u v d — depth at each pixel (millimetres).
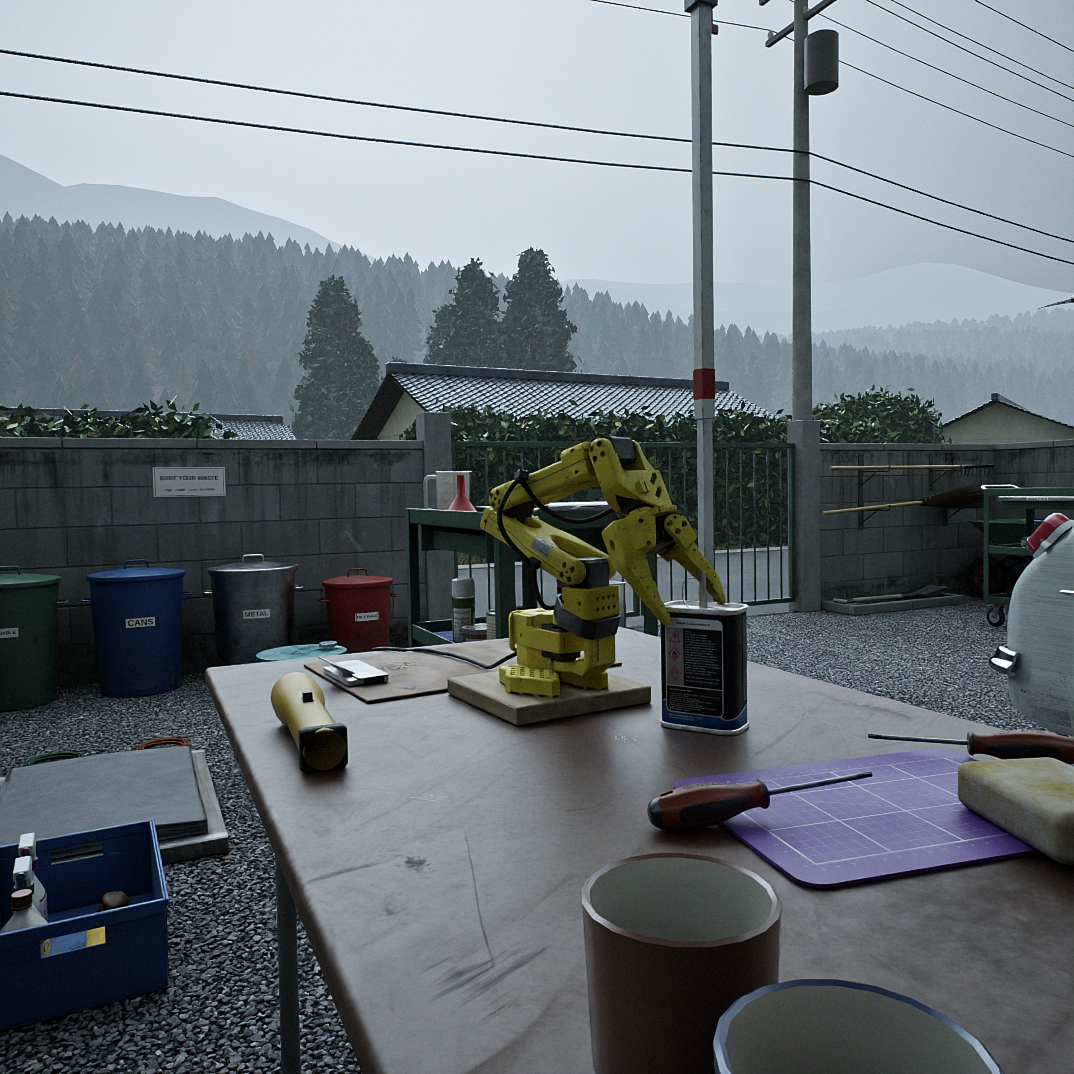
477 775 655
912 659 4501
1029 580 2521
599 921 283
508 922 433
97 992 1573
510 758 695
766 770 646
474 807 589
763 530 13993
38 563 4178
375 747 732
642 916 329
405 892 467
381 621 4492
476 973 388
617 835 538
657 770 659
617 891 324
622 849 517
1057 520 2444
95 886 1958
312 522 4723
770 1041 242
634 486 773
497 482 12076
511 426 12168
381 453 4873
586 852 514
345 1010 374
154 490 4381
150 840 1988
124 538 4333
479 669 1021
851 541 6397
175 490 4422
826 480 6275
